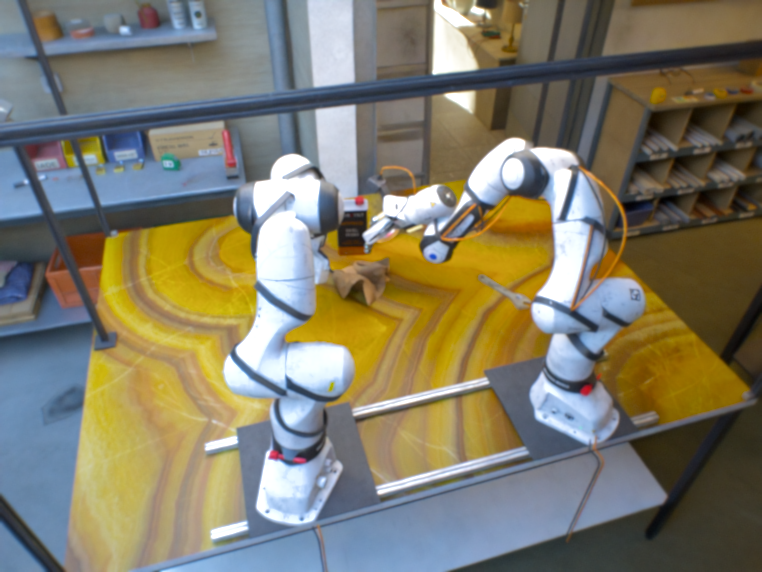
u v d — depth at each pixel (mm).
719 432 1615
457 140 4512
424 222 1647
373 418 1465
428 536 1837
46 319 2632
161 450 1393
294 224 1037
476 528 1857
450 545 1814
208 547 1209
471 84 695
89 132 600
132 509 1275
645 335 1690
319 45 1959
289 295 1036
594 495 1943
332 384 1075
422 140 3096
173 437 1422
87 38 2216
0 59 2346
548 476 2000
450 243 1530
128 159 2491
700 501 2163
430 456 1379
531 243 2048
